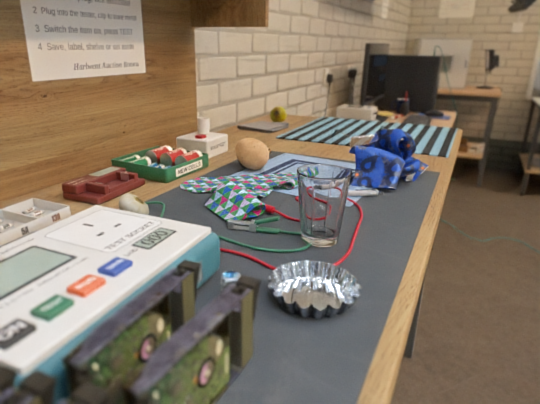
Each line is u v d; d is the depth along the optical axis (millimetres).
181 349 281
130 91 978
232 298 338
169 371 266
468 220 3061
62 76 812
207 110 1317
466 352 1743
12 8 707
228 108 1427
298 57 1895
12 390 246
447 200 3450
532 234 2846
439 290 2181
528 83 4013
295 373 362
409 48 4374
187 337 293
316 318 431
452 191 3664
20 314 331
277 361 375
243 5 1057
